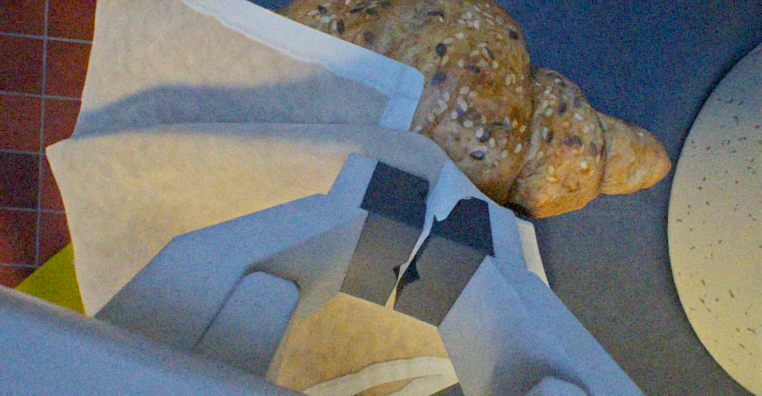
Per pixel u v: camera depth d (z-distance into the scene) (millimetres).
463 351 55
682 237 136
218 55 102
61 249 999
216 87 108
